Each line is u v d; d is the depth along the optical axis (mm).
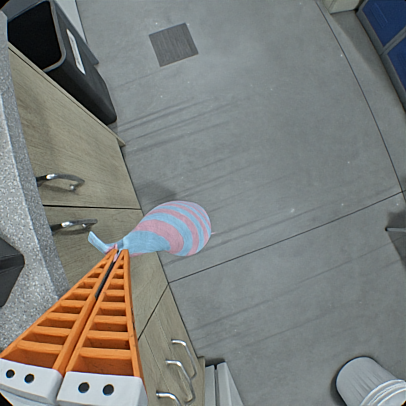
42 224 335
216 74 1253
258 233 1216
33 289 307
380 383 939
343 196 1225
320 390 1178
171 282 1205
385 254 1211
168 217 288
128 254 167
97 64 1257
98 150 800
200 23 1267
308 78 1253
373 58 1260
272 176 1229
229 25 1267
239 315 1198
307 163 1232
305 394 1177
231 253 1212
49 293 307
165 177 1229
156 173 1230
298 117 1243
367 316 1196
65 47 729
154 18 1269
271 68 1255
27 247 310
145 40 1263
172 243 290
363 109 1246
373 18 1156
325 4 1260
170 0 1275
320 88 1251
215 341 1192
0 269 257
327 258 1211
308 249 1213
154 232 232
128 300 125
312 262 1210
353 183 1228
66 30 802
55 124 556
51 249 335
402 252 1211
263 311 1199
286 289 1204
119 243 263
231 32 1265
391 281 1204
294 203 1223
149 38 1263
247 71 1254
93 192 647
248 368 1185
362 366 1106
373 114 1245
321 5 1275
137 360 95
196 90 1249
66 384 83
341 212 1221
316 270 1208
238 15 1270
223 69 1255
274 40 1263
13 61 439
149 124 1241
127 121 1242
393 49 1133
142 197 1224
